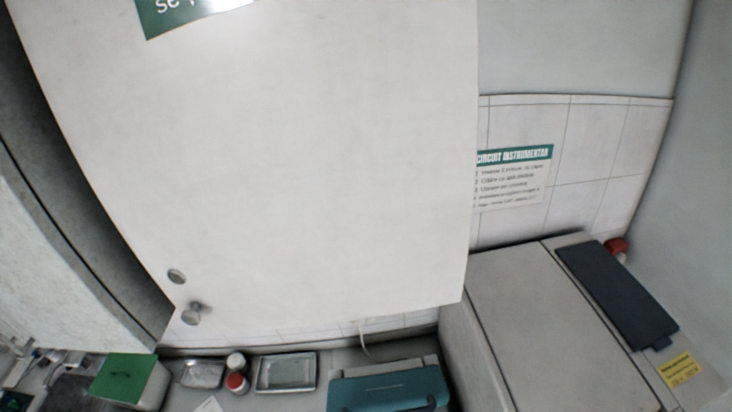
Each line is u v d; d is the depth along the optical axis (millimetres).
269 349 841
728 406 319
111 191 216
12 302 221
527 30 379
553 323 436
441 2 159
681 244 491
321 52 176
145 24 141
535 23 371
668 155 496
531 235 655
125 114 178
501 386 368
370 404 548
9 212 149
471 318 486
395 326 824
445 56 183
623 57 396
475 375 469
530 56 407
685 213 471
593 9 345
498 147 506
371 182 242
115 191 216
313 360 825
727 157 337
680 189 477
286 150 218
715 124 349
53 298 219
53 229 181
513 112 464
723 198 361
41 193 168
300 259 287
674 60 387
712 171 379
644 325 367
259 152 216
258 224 257
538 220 627
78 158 190
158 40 151
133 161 203
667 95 439
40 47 126
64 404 734
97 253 233
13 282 200
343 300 332
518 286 525
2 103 124
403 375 615
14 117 137
